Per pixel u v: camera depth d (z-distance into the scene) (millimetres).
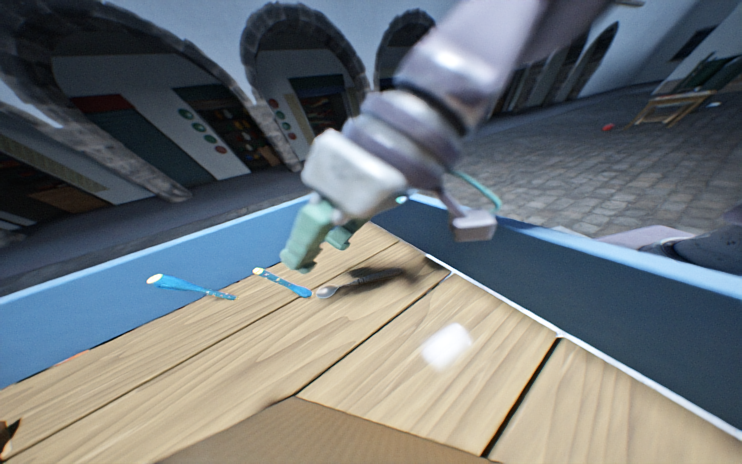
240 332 254
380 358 197
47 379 242
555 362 170
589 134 2676
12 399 227
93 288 225
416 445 130
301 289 261
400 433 143
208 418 177
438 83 53
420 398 164
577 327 169
